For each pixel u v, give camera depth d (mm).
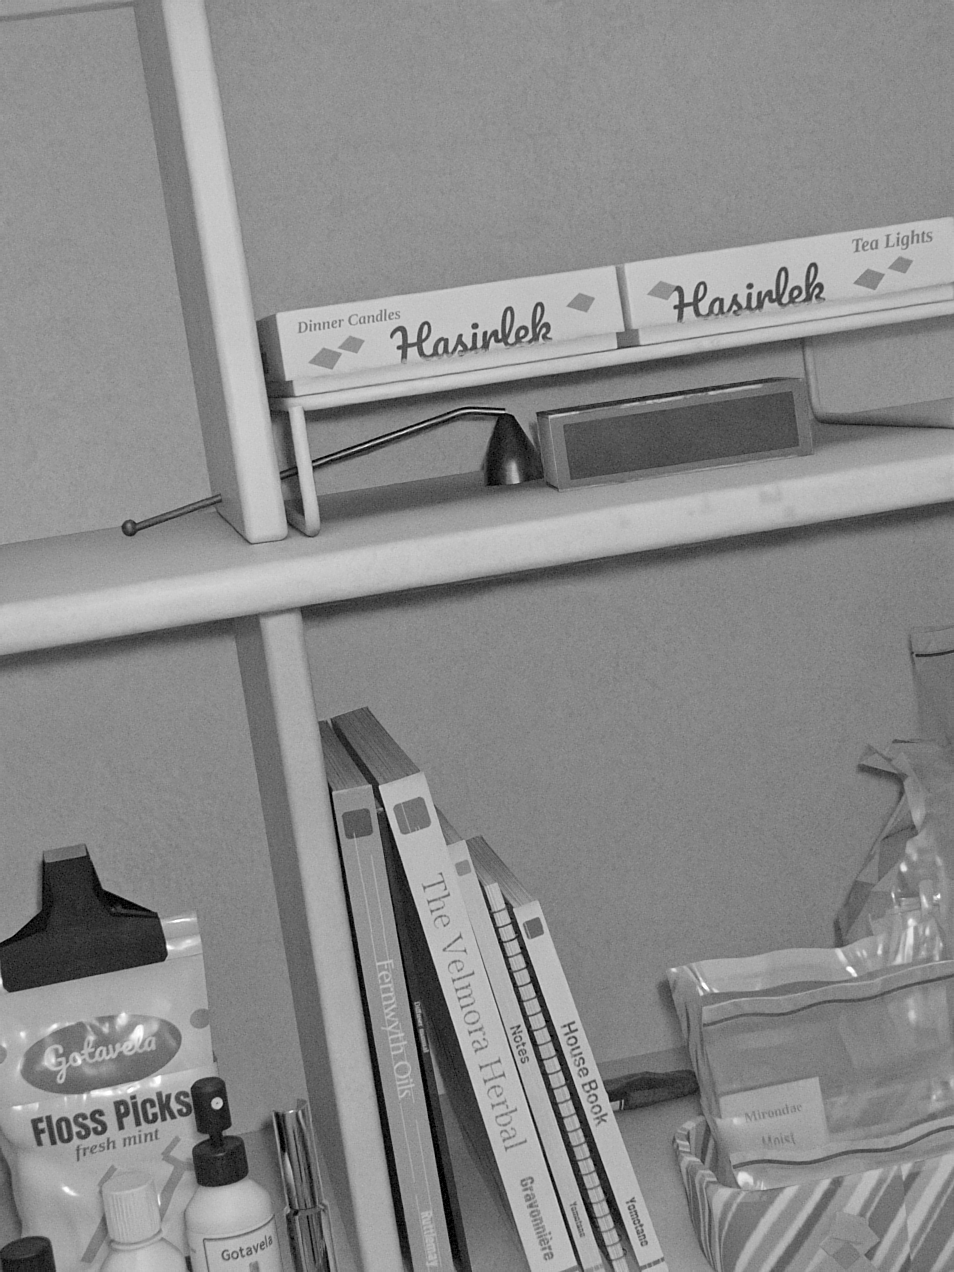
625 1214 1013
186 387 1246
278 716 983
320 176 1246
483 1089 998
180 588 870
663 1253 1048
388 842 988
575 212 1273
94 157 1224
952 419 1056
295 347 969
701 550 1307
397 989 992
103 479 1244
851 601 1326
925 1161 967
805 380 1307
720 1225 974
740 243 1291
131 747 1263
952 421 1055
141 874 1272
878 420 1155
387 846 988
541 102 1263
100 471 1243
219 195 954
